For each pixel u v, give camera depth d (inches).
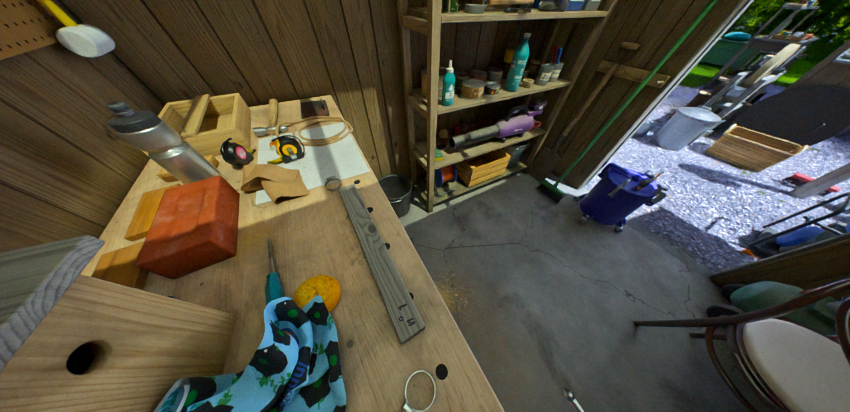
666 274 50.58
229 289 13.82
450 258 52.09
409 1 34.59
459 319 42.63
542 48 54.83
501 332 41.22
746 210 66.50
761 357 25.01
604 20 42.39
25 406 5.43
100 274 13.68
